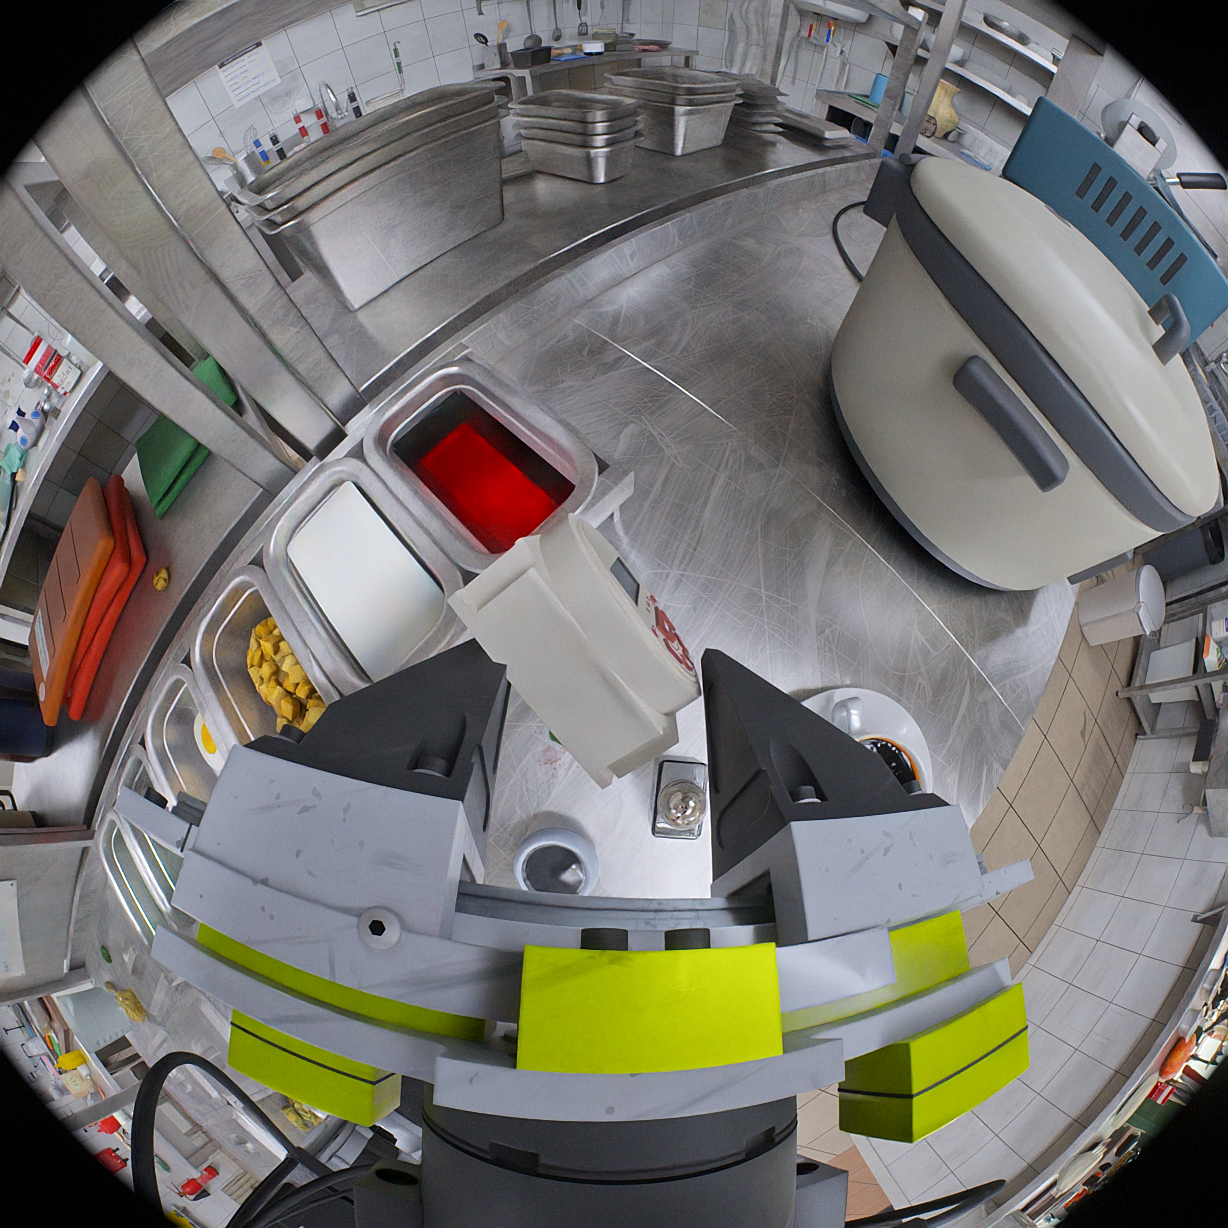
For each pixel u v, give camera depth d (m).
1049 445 0.162
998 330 0.155
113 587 0.263
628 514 0.364
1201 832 0.438
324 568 0.279
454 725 0.080
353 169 0.208
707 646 0.340
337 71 0.575
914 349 0.229
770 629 0.342
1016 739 0.313
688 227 0.413
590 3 0.736
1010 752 0.310
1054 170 0.126
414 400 0.295
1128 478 0.131
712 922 0.065
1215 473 0.095
